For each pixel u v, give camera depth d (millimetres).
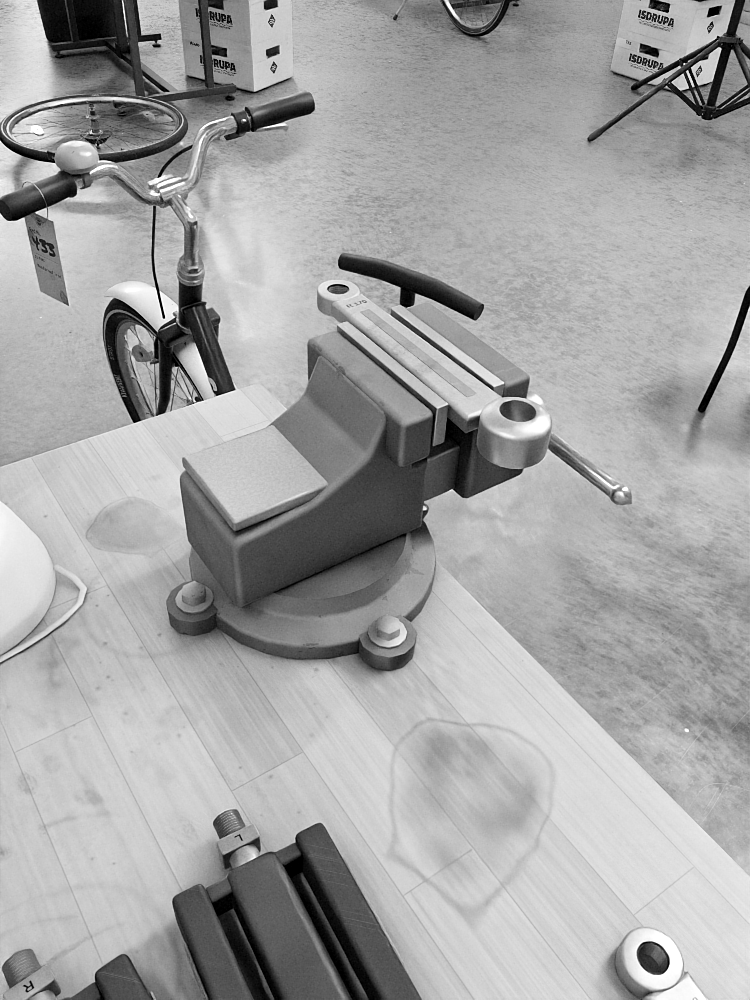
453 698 486
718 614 1691
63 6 4212
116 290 1547
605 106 3963
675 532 1861
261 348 2338
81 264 2651
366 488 488
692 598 1720
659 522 1882
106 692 480
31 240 1146
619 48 4278
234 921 392
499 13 4502
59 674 488
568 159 3456
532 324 2487
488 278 2684
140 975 374
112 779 441
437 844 422
